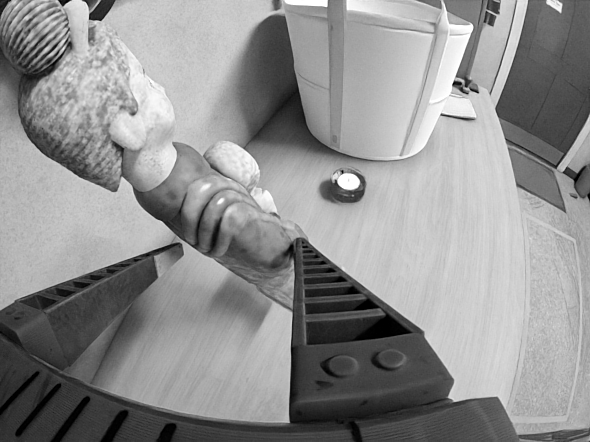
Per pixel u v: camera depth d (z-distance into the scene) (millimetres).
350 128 424
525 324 936
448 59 281
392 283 346
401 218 406
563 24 581
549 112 1253
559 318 880
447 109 560
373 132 414
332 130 454
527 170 1547
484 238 367
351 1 436
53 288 56
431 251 367
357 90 349
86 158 52
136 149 61
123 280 78
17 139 127
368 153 470
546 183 1455
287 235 126
